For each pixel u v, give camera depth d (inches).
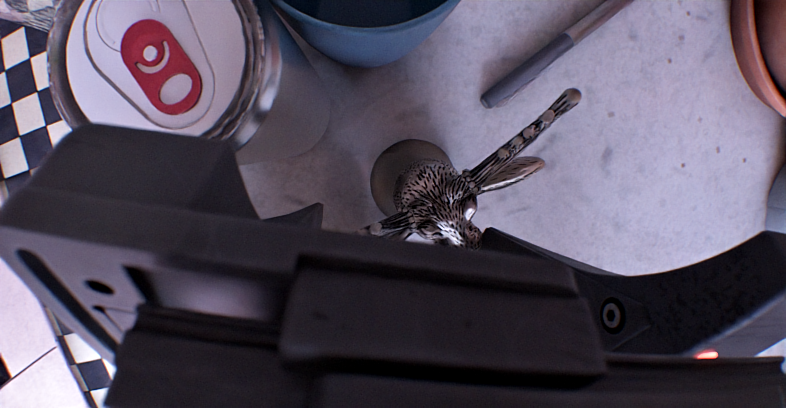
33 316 40.60
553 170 9.49
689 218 9.97
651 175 9.69
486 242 6.27
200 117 3.37
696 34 9.15
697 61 9.27
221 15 3.22
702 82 9.37
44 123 41.00
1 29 38.52
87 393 46.88
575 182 9.58
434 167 6.03
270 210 9.21
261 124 3.63
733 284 2.23
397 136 9.11
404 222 5.66
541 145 9.37
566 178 9.55
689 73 9.31
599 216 9.77
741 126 9.65
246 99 3.43
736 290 2.21
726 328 2.24
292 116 4.70
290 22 5.02
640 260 10.07
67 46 3.15
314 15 8.32
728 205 10.00
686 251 10.13
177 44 3.22
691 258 10.18
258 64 3.32
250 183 9.07
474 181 5.65
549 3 8.82
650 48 9.14
